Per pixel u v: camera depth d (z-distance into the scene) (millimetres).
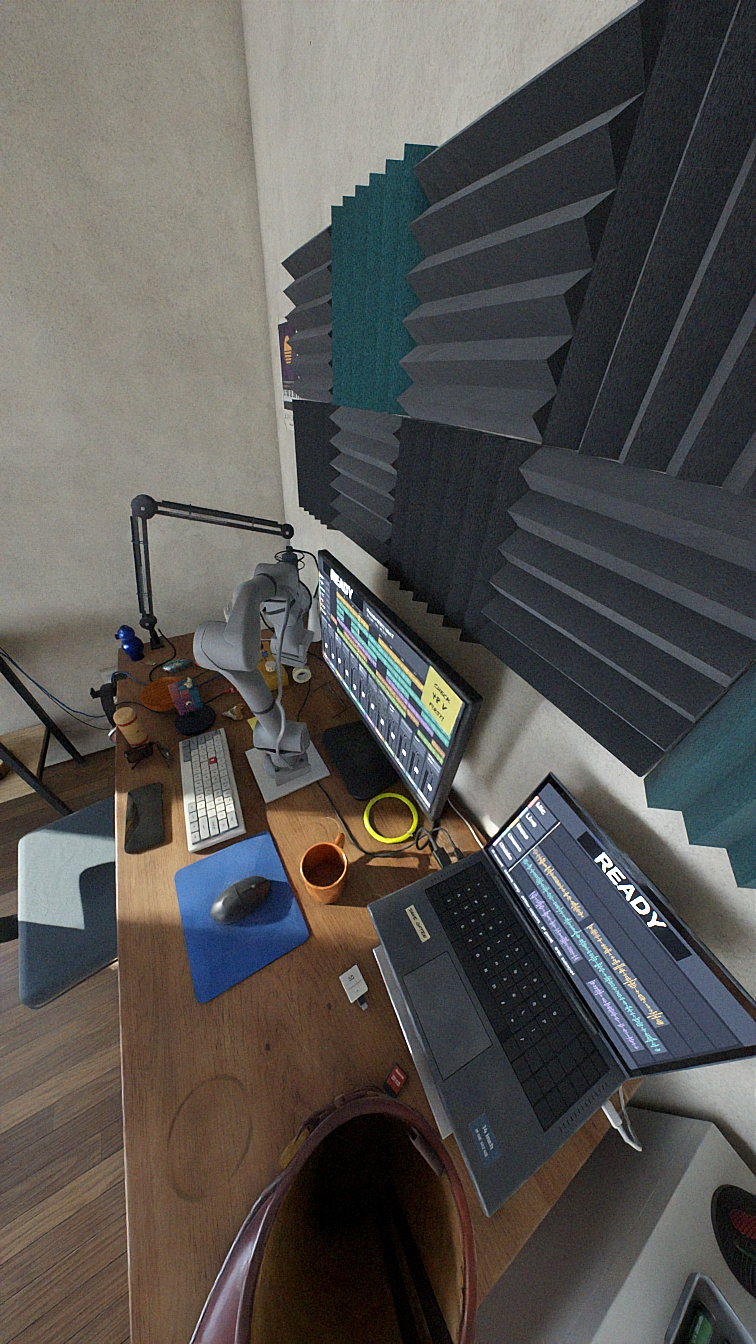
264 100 718
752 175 194
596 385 330
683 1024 335
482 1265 348
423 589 674
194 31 682
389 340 553
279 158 733
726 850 342
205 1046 465
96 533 1165
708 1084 440
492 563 505
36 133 668
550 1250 422
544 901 483
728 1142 413
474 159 349
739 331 233
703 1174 391
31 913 768
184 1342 300
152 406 1043
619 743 402
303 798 785
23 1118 792
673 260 245
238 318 1017
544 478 384
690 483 291
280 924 589
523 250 329
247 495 1346
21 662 1273
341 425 776
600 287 284
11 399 882
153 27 657
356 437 750
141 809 715
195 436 1147
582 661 426
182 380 1042
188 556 1370
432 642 758
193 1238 345
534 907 497
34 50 612
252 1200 369
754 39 182
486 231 374
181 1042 465
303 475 1032
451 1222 187
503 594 521
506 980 452
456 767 540
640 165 238
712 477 272
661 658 349
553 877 470
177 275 900
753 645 283
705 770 327
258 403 1179
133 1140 393
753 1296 325
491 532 476
